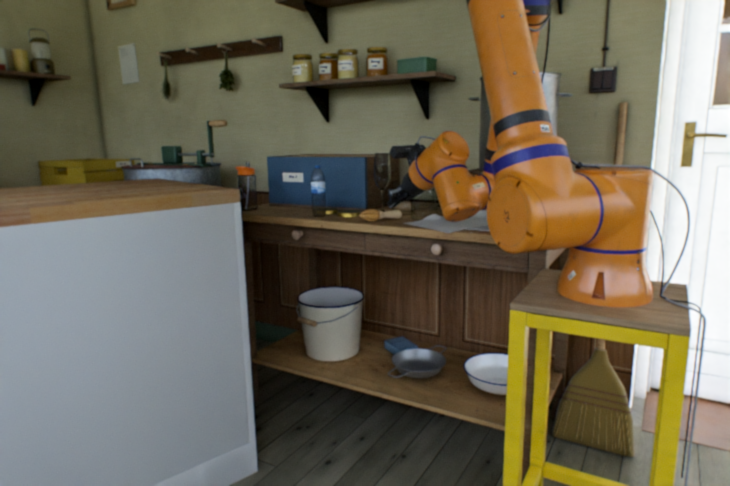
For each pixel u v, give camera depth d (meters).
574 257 1.160
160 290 1.405
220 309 1.532
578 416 1.814
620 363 1.897
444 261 1.591
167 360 1.445
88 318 1.293
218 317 1.531
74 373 1.289
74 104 3.035
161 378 1.441
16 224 1.166
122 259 1.328
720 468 1.683
